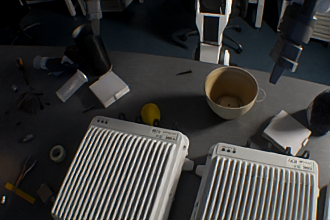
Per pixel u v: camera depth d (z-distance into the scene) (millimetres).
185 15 2582
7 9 2282
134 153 579
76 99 837
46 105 842
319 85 739
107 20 2753
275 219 436
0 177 669
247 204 471
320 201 514
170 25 2489
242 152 547
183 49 2215
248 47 2136
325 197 517
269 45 2128
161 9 2731
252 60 2026
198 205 490
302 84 751
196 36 2316
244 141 656
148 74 863
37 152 716
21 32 2592
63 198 514
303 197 444
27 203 606
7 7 2268
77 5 2929
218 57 1142
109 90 805
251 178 505
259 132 666
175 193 593
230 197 487
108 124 645
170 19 2565
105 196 511
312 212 420
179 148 578
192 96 776
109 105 798
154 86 823
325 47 2023
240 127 685
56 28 2883
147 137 607
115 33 2540
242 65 2002
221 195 480
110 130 633
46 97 868
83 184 532
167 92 800
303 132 617
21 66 998
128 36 2465
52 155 681
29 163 693
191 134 693
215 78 712
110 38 2493
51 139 742
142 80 848
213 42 1147
